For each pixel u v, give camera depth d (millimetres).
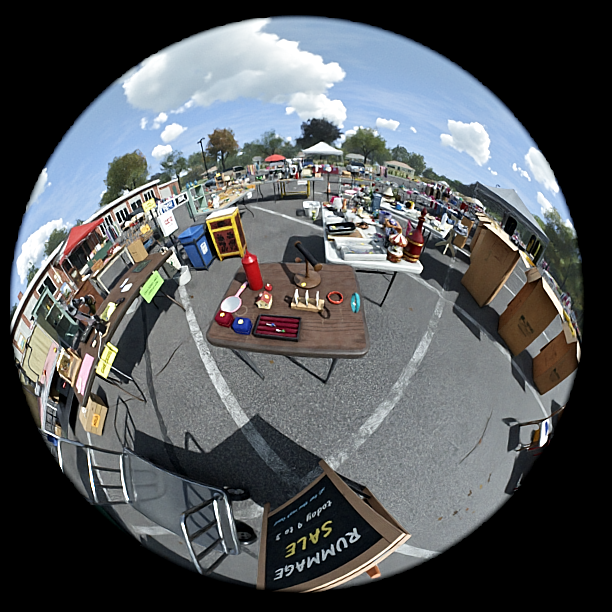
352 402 1094
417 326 1485
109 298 1002
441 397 955
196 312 1784
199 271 2359
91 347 602
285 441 927
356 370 1267
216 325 743
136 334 1570
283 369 1319
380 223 1473
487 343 1150
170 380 1212
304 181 4065
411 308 1649
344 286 872
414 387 1084
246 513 474
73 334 1091
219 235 2154
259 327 698
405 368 1214
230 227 2081
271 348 657
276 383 1240
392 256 990
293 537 190
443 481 401
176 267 1917
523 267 2693
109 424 674
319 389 1190
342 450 850
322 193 5448
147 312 1834
